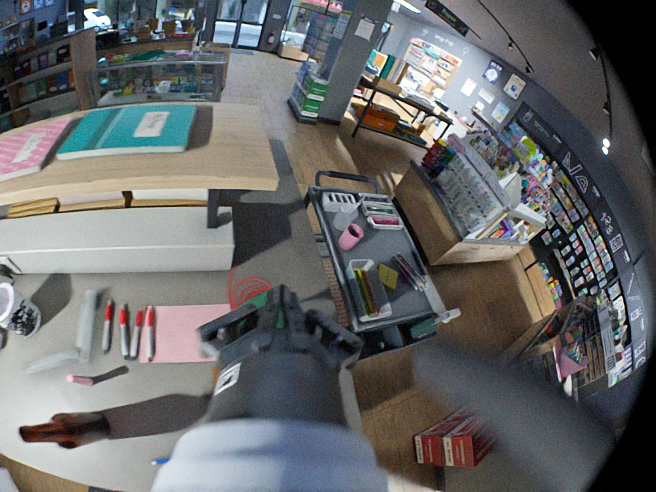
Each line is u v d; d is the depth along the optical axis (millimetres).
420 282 769
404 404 1362
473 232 1603
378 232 903
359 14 1770
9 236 399
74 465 280
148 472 334
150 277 574
